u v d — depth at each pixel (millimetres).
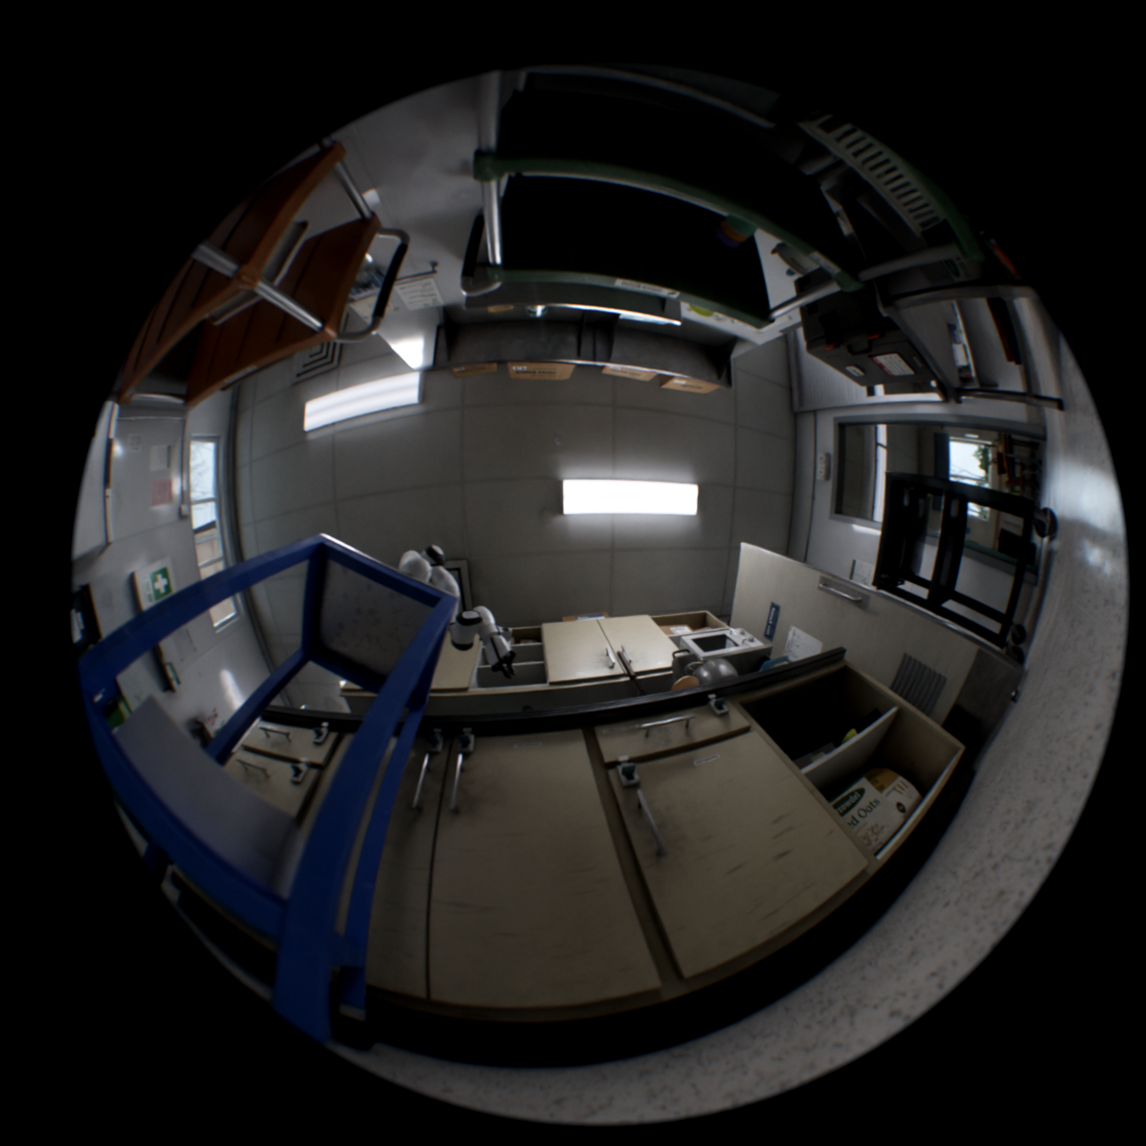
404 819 466
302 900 63
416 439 1910
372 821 369
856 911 226
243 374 280
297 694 2241
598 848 473
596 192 327
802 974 145
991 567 820
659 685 1641
